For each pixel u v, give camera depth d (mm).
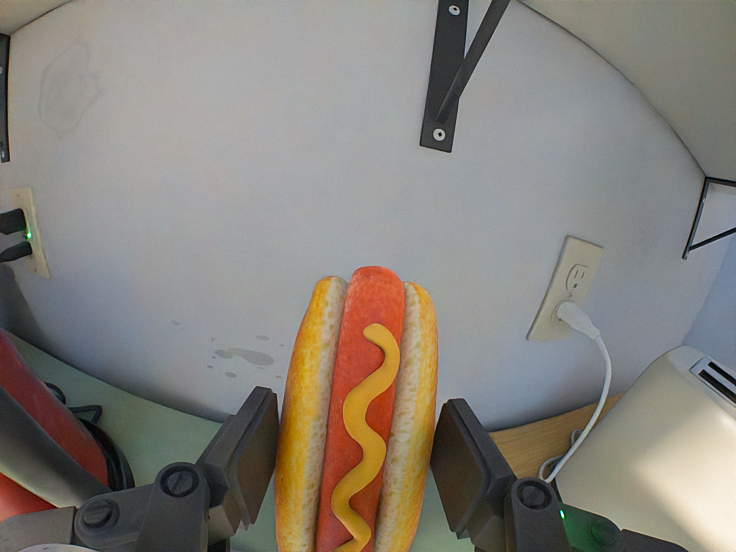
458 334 209
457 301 196
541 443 223
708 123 78
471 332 210
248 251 170
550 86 128
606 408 259
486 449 50
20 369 60
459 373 230
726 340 200
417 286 82
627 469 91
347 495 53
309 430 63
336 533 50
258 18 106
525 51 118
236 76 122
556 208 169
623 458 99
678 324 282
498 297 198
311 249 173
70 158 120
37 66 72
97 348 203
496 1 59
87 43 82
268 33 112
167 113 125
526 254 183
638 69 93
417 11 109
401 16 111
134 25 88
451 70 124
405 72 129
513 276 191
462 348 216
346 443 61
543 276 193
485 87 132
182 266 171
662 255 199
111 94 108
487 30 73
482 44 81
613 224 176
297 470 60
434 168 155
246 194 155
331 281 79
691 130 105
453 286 190
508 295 198
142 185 143
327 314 75
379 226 169
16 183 112
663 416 81
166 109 124
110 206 145
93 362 213
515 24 109
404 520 55
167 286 177
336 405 66
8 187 110
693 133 106
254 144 143
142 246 161
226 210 158
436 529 142
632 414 110
